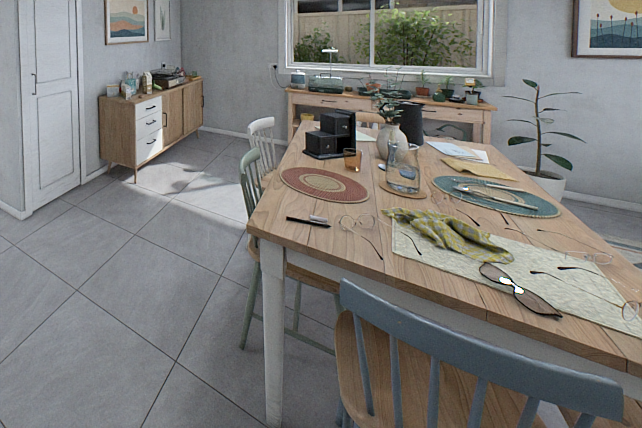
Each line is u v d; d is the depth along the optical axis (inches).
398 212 43.74
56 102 105.15
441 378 33.70
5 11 94.46
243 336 54.24
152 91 129.28
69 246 81.74
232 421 44.35
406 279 32.67
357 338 29.90
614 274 32.64
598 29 93.24
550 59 99.24
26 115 94.77
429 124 117.29
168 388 48.65
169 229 87.74
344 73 132.54
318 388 48.15
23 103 93.88
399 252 36.39
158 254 77.99
